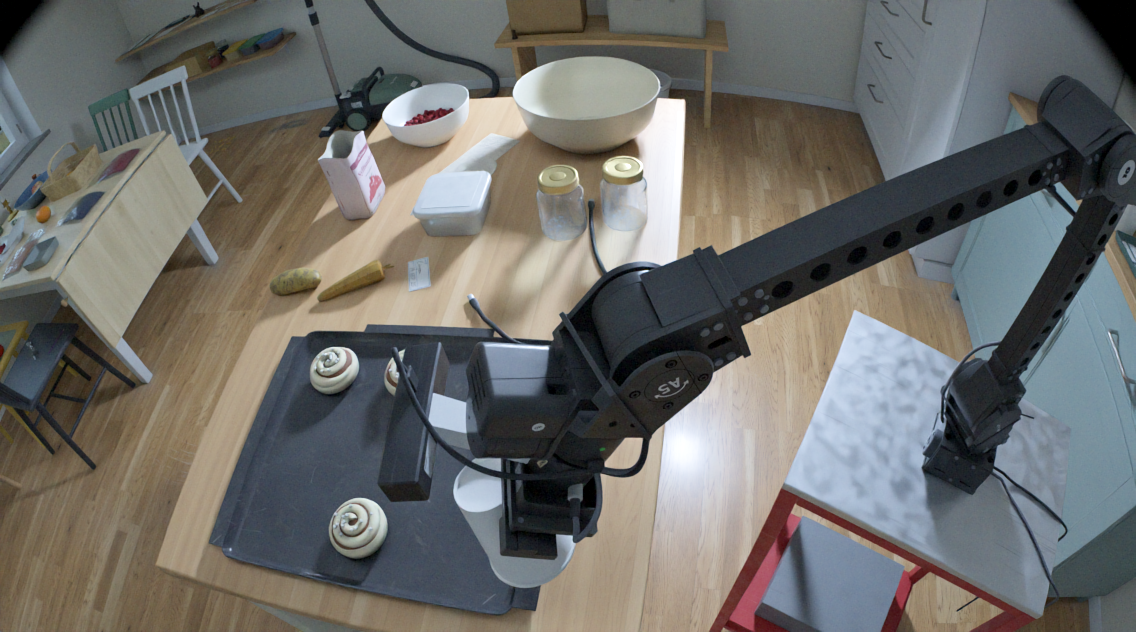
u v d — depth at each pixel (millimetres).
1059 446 714
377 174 1038
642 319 348
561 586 689
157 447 1974
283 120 3103
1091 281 972
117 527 1823
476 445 414
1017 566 643
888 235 341
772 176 2315
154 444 1983
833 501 728
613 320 360
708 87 2328
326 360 842
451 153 1128
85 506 1887
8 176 1919
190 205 2106
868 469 743
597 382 386
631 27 2177
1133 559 988
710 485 1683
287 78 2901
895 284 1974
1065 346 1117
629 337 349
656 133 1095
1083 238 369
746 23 2310
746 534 1601
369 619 690
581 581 690
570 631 663
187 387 2097
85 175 1774
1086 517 982
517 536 485
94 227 1613
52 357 1685
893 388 797
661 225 956
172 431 2000
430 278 950
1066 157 269
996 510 686
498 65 2780
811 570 1282
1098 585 1156
